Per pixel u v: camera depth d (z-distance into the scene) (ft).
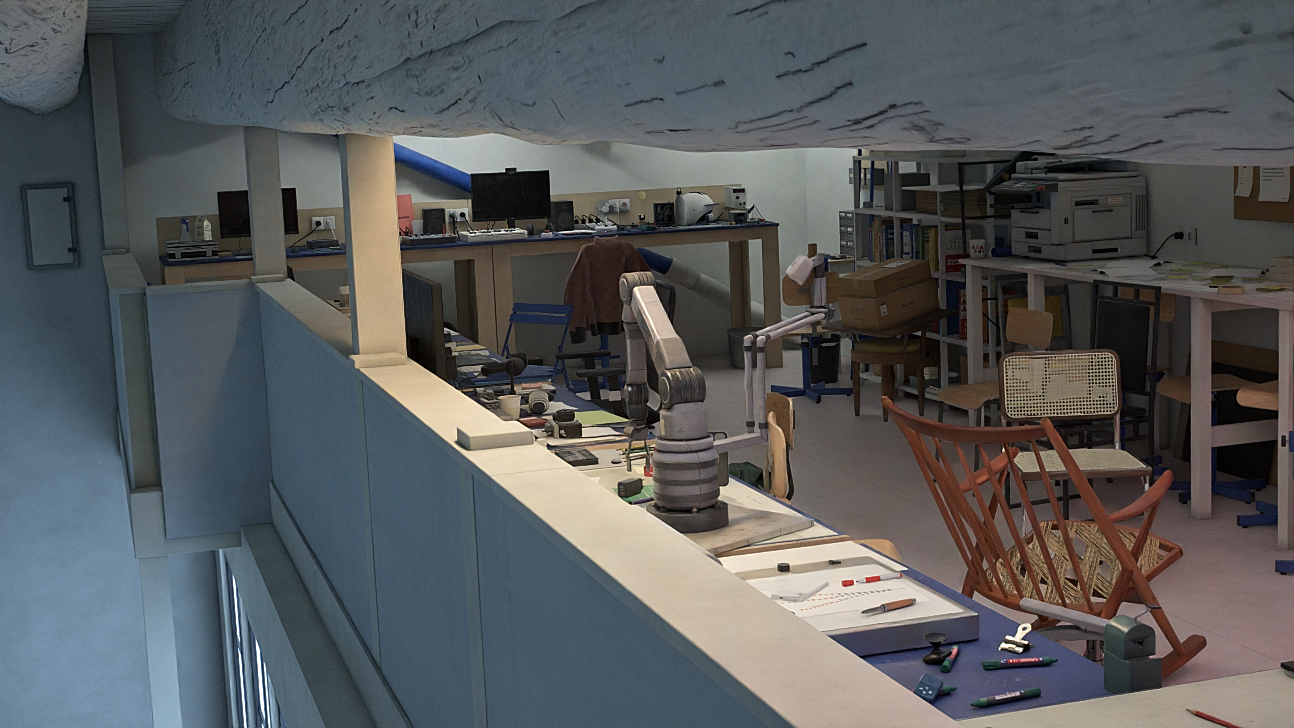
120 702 39.441
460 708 14.910
